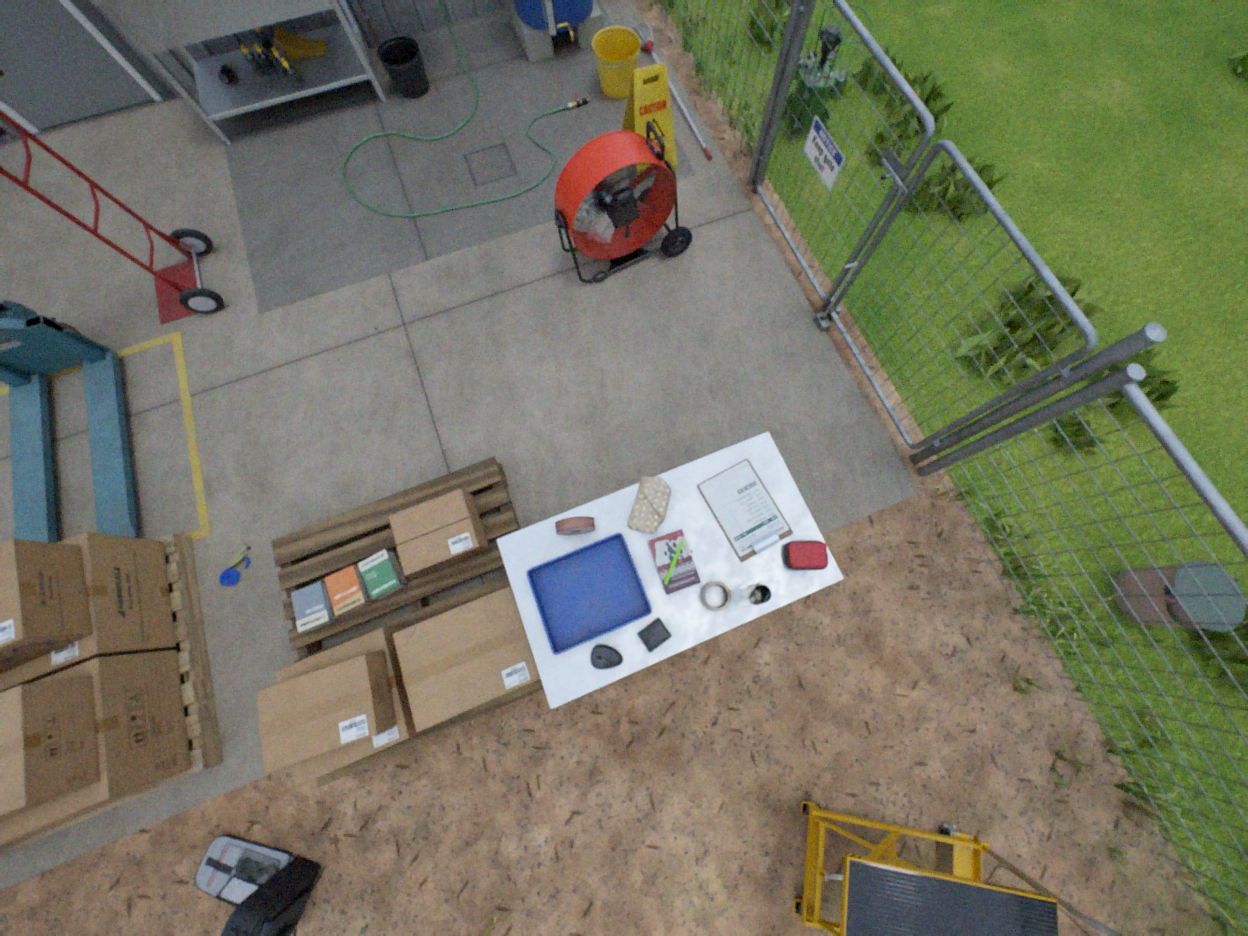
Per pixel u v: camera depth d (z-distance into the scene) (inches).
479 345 117.23
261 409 111.87
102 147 133.70
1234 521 57.94
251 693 94.72
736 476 73.29
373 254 124.29
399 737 79.22
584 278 123.04
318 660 82.44
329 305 120.01
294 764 77.95
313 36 135.71
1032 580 92.47
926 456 104.66
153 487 106.33
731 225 128.27
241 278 121.99
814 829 85.64
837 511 106.36
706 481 73.01
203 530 103.71
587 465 108.80
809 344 118.24
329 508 105.39
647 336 118.42
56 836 87.63
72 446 108.84
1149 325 58.77
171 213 127.53
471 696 78.95
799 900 84.13
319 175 131.47
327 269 122.84
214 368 114.75
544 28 136.28
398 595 94.66
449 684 79.43
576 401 113.26
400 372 114.94
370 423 111.16
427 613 93.75
